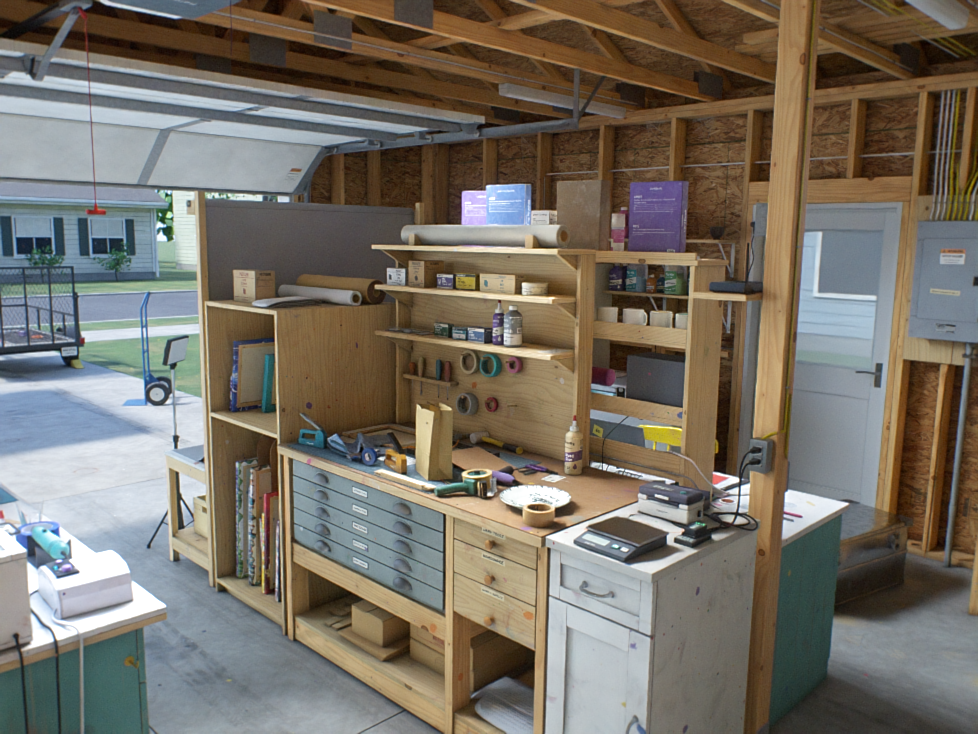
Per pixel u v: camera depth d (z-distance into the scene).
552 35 5.678
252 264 4.182
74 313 10.282
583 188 3.274
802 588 3.097
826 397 5.192
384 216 4.743
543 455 3.395
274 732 2.968
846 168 4.955
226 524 4.120
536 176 6.690
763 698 2.815
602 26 3.531
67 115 4.580
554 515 2.583
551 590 2.493
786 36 2.501
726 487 3.467
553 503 2.758
